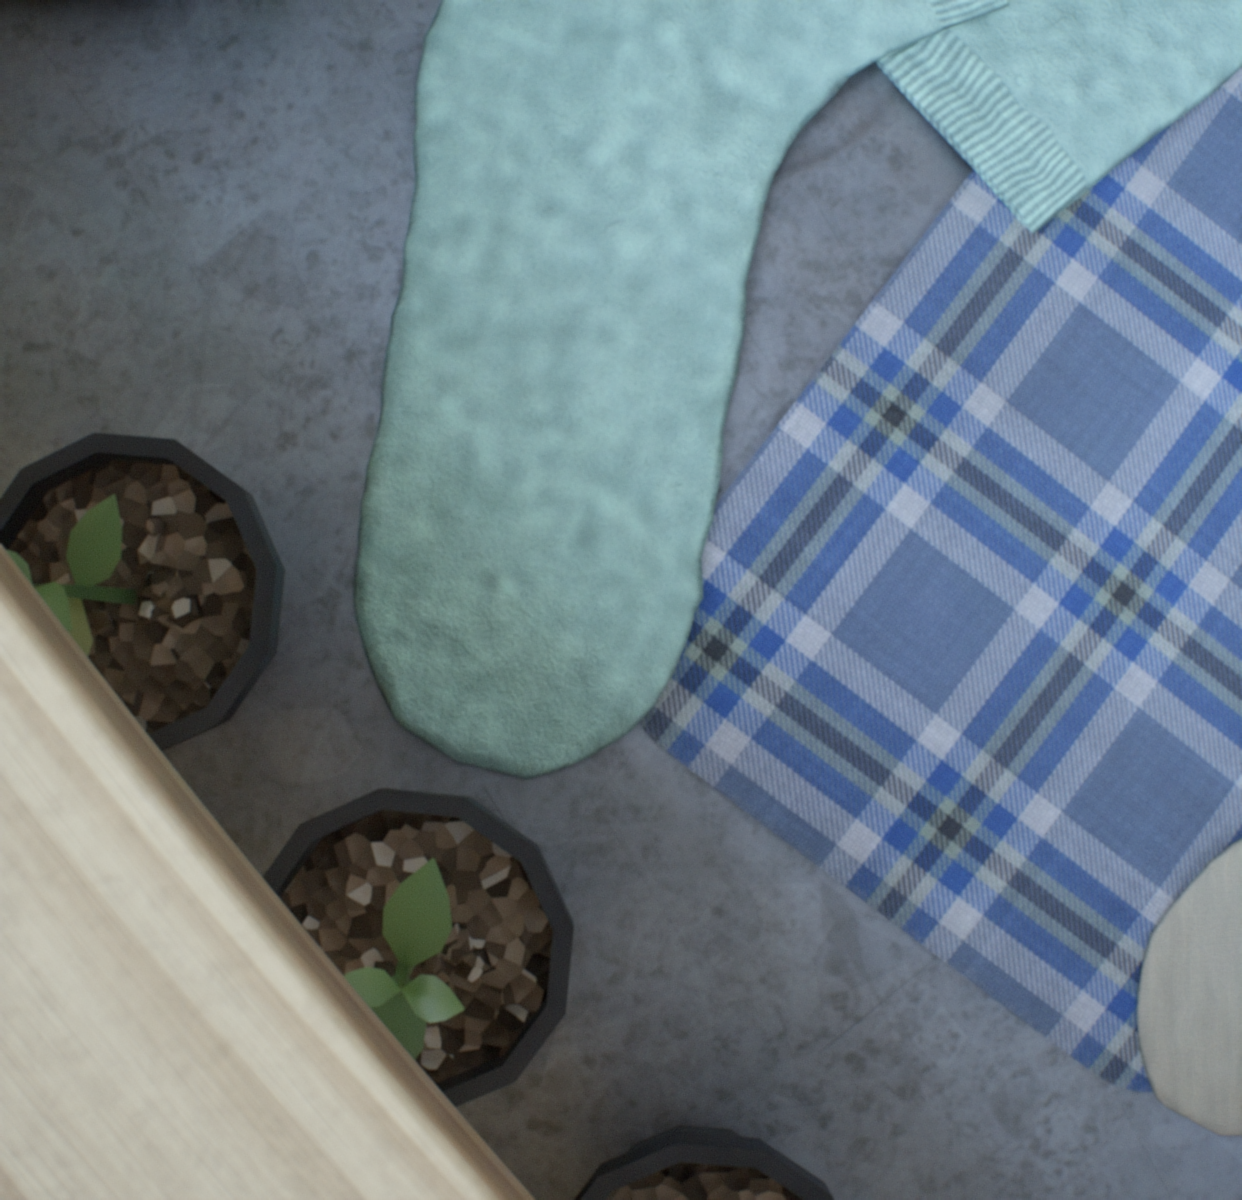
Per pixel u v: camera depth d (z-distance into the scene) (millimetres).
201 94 463
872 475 455
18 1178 268
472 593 452
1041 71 452
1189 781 452
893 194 461
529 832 457
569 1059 455
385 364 457
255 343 461
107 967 269
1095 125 451
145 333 461
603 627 449
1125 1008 450
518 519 453
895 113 461
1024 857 452
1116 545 454
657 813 457
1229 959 447
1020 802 452
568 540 452
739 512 455
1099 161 451
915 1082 454
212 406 461
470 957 399
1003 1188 453
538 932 403
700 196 453
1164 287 456
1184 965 448
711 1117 454
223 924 269
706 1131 440
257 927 269
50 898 269
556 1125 454
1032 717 453
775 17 454
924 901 452
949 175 461
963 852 452
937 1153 453
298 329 461
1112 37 452
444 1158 268
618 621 448
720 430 455
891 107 461
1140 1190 452
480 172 455
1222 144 457
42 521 406
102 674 404
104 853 270
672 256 453
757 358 460
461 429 454
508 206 455
